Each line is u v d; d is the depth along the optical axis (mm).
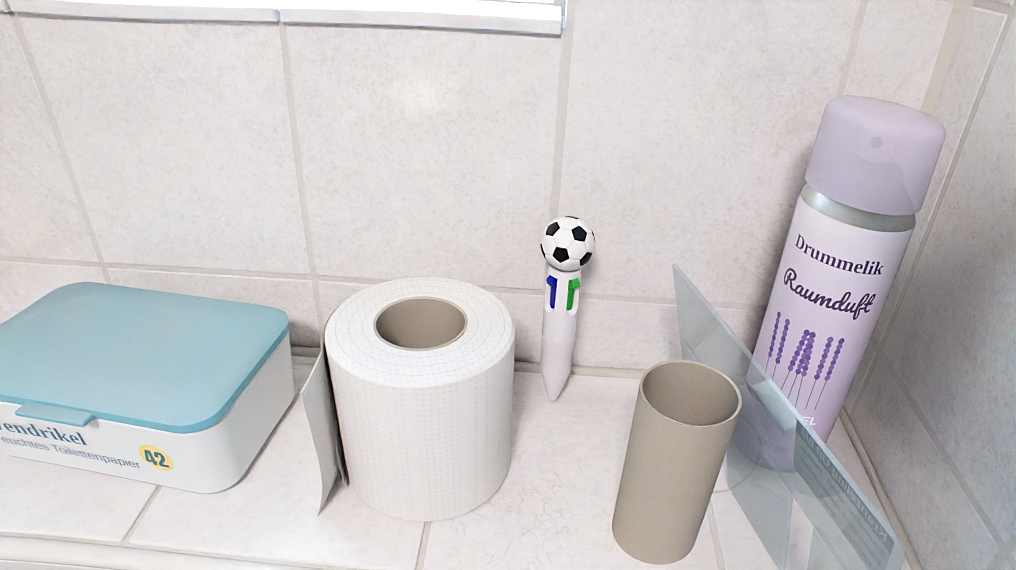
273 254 393
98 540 294
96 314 342
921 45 318
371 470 306
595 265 397
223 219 379
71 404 287
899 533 333
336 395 298
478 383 285
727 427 266
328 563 298
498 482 340
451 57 327
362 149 355
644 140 352
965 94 304
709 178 364
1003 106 276
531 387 422
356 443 302
